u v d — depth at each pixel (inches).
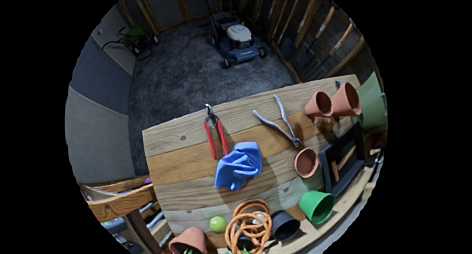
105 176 25.29
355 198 6.21
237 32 44.29
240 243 8.75
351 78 16.97
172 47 64.00
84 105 20.33
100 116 30.95
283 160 13.79
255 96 16.05
